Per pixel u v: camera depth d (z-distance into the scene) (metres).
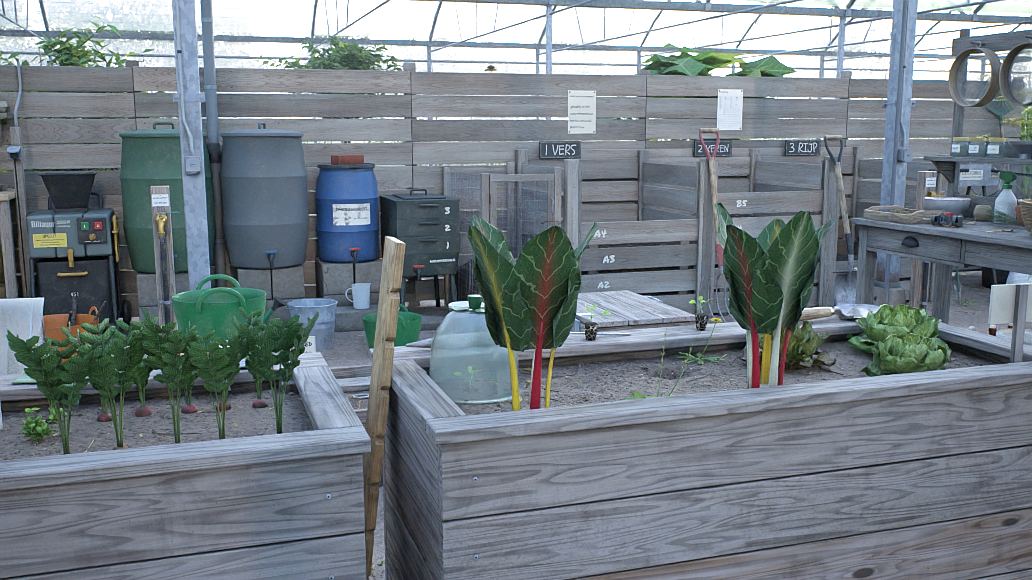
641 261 6.052
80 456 1.473
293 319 1.640
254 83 6.094
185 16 4.407
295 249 5.851
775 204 6.286
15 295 5.337
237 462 1.494
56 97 5.760
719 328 2.398
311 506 1.556
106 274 5.542
